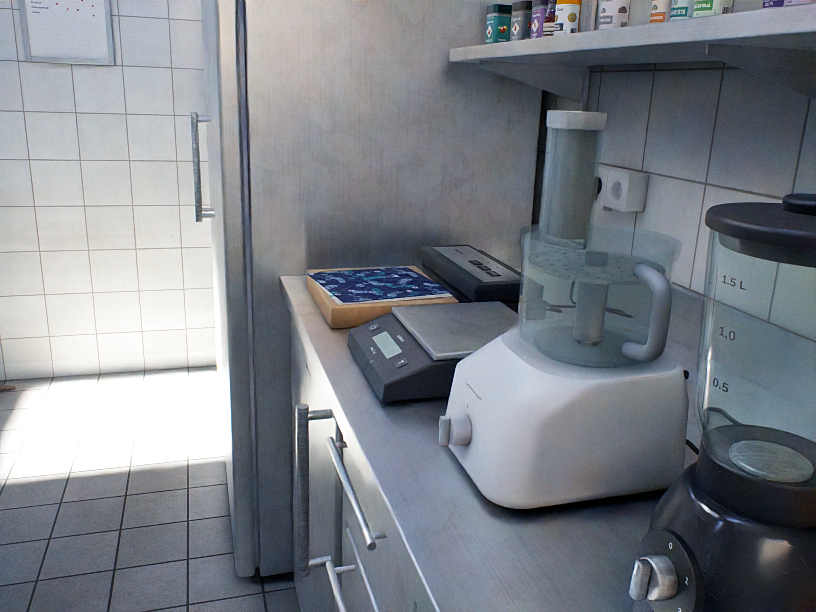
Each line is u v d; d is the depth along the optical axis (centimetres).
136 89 309.4
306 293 159.4
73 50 297.8
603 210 162.6
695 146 131.9
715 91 126.2
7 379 327.8
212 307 345.6
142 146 316.5
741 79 120.1
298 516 128.1
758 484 51.6
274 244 172.6
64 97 302.4
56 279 321.7
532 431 75.7
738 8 120.0
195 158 224.6
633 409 78.6
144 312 337.0
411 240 182.4
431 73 171.9
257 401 182.8
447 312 124.2
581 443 77.5
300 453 124.2
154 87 311.2
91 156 311.6
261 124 163.9
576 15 125.9
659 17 106.3
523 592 66.2
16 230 311.4
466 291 142.4
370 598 104.5
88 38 298.1
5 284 316.2
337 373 115.3
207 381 335.1
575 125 74.5
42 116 302.0
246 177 167.5
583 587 67.2
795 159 110.1
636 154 149.5
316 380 139.2
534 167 186.5
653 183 144.5
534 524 76.7
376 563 99.5
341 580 129.9
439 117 175.5
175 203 327.2
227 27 156.2
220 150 163.7
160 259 332.2
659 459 81.2
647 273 72.8
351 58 165.6
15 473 251.3
